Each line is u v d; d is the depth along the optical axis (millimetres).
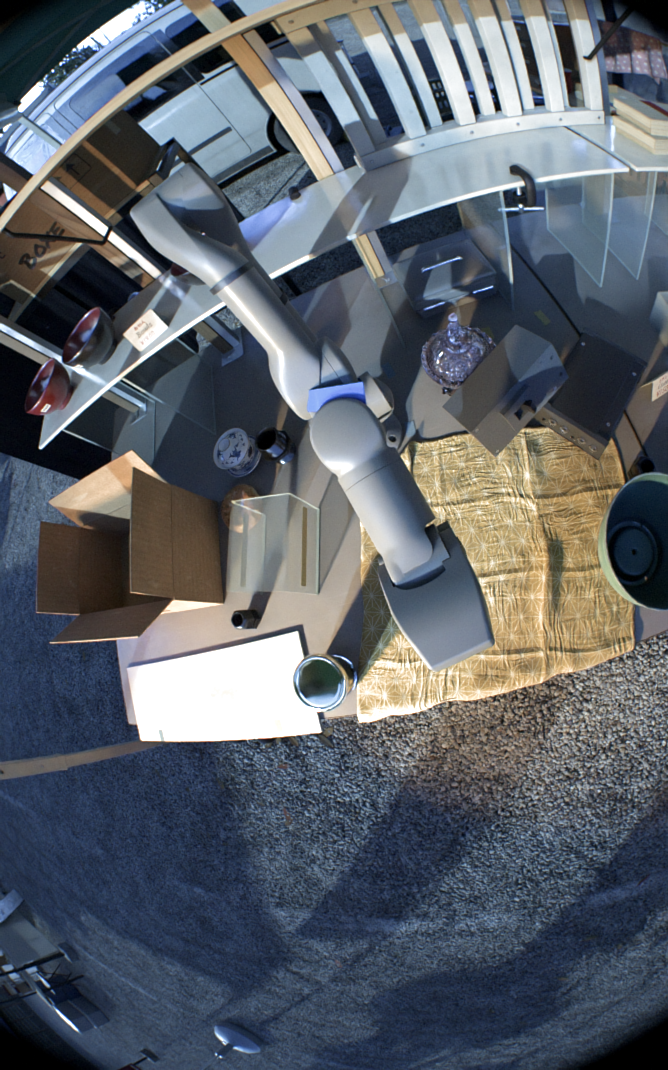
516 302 566
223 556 706
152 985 1172
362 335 683
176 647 713
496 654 482
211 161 1924
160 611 544
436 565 335
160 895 1322
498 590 500
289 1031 787
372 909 955
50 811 1831
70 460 871
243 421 757
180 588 591
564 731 898
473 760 991
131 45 764
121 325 587
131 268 542
